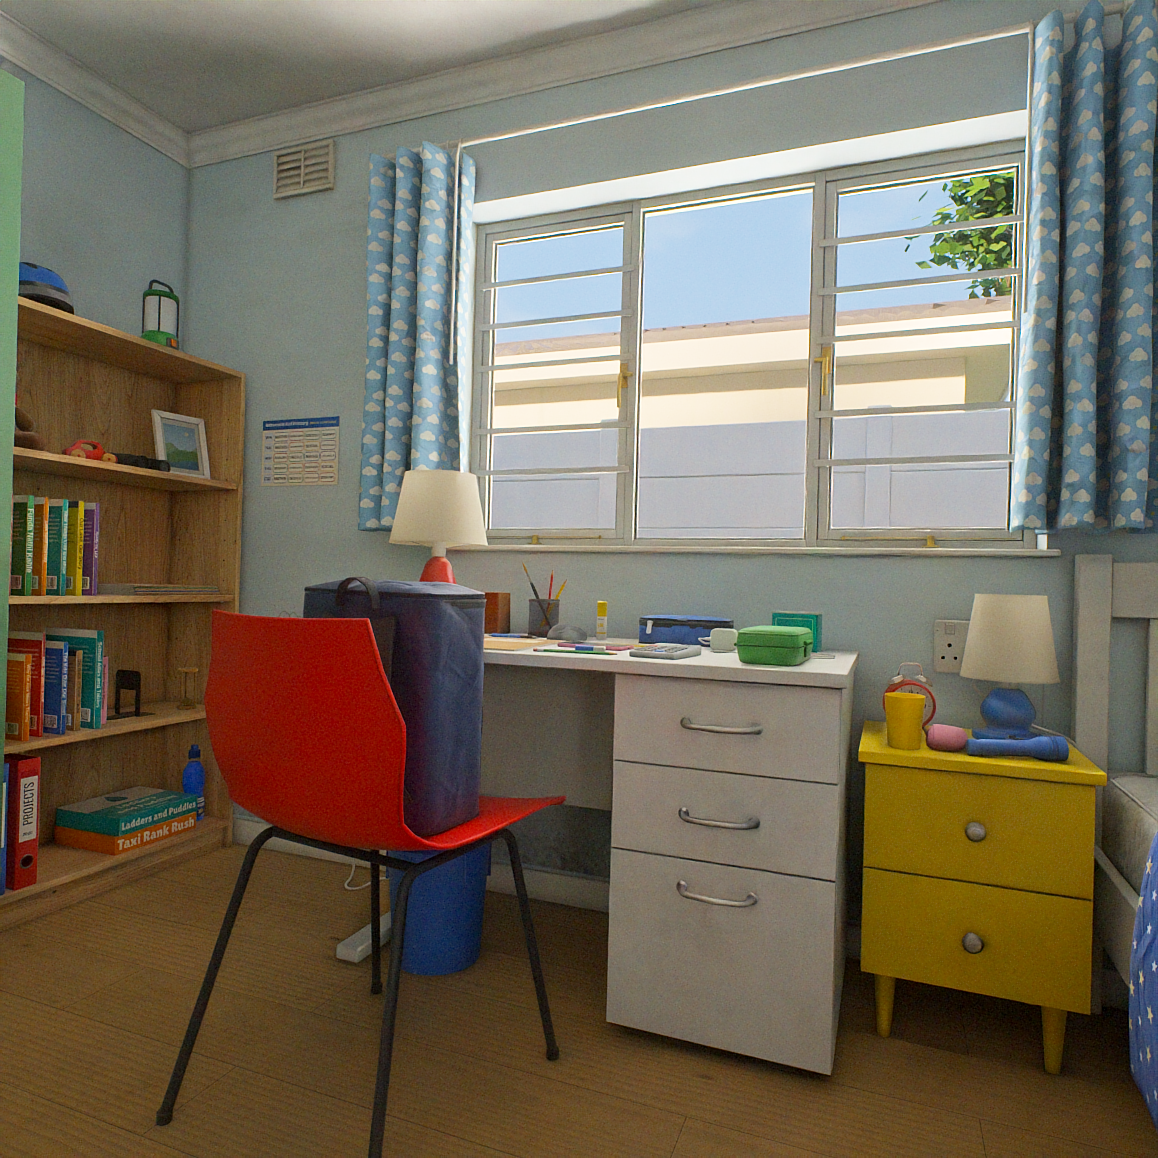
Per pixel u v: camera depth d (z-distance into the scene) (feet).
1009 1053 4.863
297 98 7.809
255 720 3.862
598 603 6.501
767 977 4.556
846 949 5.935
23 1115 4.074
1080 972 4.474
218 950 4.175
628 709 4.886
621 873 4.887
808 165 6.593
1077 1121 4.248
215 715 4.103
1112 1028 5.177
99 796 7.720
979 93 5.870
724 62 6.574
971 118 5.887
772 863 4.555
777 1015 4.532
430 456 6.991
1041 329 5.262
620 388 7.175
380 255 7.256
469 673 4.290
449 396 7.312
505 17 6.612
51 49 7.134
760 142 6.456
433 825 4.070
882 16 6.126
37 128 7.207
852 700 5.898
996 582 5.781
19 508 6.314
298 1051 4.687
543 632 6.588
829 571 6.210
